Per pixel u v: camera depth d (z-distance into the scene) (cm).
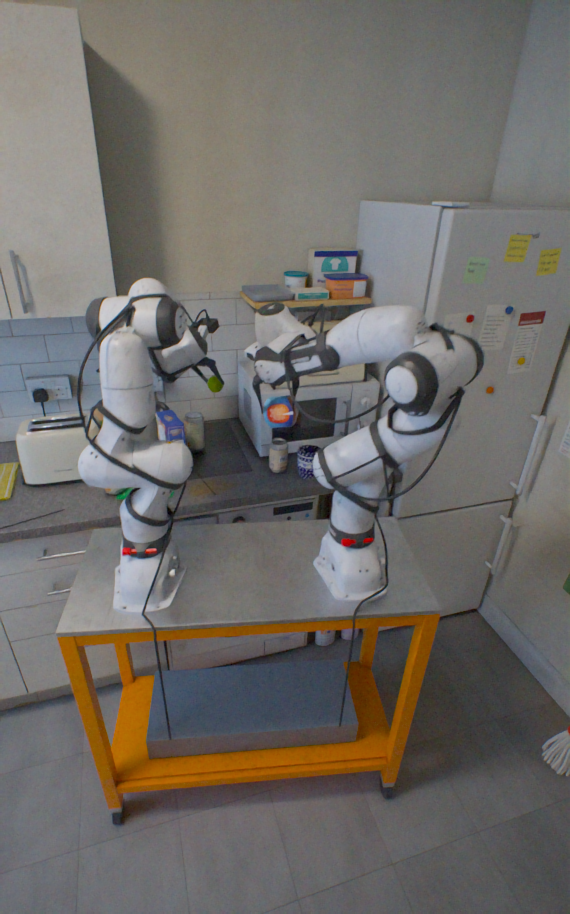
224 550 137.9
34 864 146.6
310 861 148.9
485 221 139.5
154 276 176.5
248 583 126.8
